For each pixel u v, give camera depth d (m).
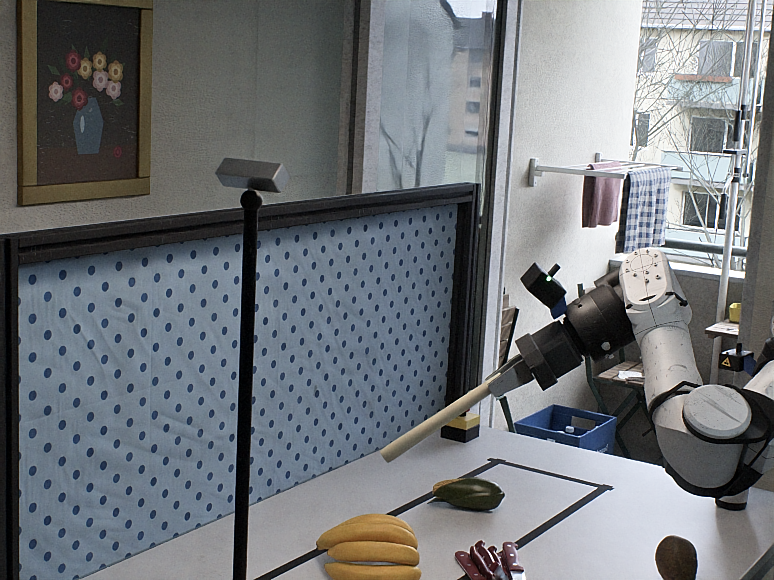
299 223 2.354
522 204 4.572
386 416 2.806
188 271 2.166
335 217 2.452
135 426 2.108
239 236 2.271
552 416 5.028
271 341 2.399
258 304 2.348
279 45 3.235
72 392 1.973
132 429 2.103
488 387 1.684
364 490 2.535
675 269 5.197
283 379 2.451
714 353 5.120
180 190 2.993
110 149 2.764
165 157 2.933
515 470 2.709
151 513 2.175
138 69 2.799
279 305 2.404
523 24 4.374
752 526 2.445
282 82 3.268
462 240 2.959
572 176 4.913
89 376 1.999
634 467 2.771
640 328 1.599
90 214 2.756
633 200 4.502
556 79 4.664
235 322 2.297
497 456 2.799
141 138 2.831
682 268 5.206
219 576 2.085
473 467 2.714
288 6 3.243
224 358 2.285
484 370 3.784
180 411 2.201
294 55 3.294
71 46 2.625
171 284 2.134
